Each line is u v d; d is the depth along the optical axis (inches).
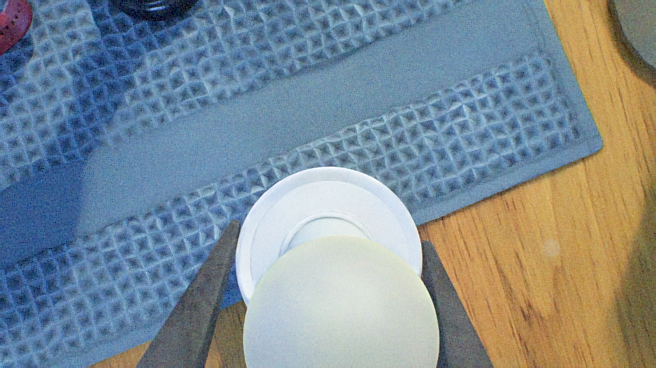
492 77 8.57
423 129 8.50
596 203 8.63
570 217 8.61
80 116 8.36
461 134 8.52
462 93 8.55
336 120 8.47
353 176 7.33
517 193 8.60
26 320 8.20
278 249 7.31
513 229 8.57
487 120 8.54
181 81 8.43
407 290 3.12
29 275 8.23
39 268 8.24
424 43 8.57
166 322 5.65
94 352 8.20
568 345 8.51
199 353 5.39
